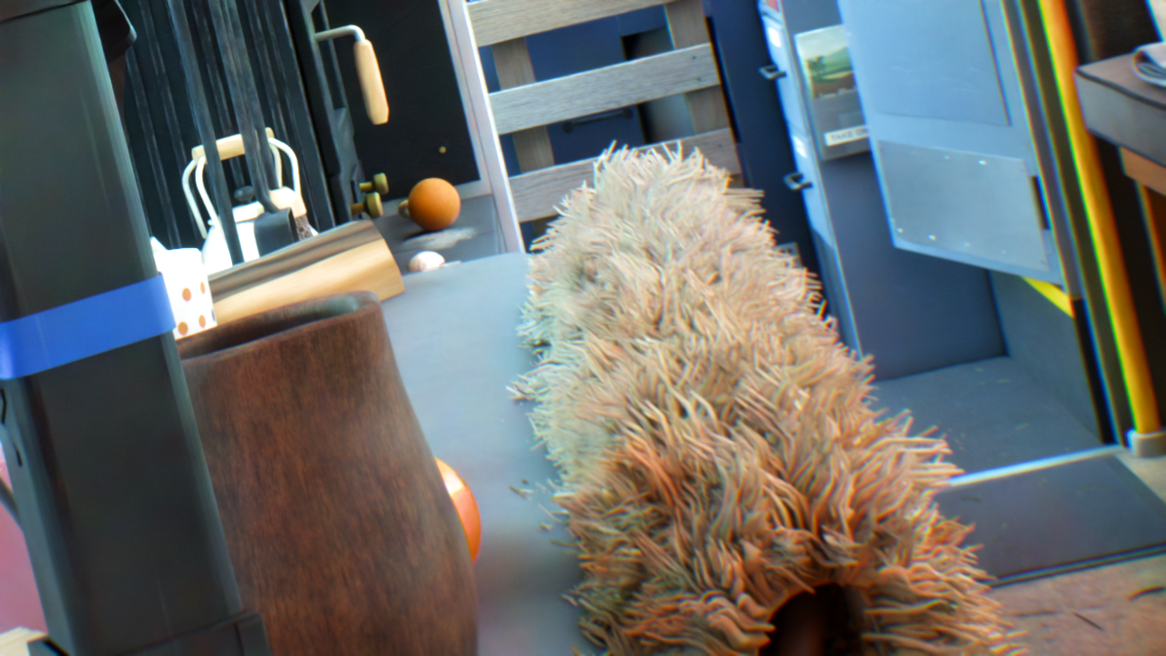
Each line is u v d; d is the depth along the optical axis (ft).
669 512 3.622
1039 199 12.768
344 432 3.362
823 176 14.953
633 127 16.233
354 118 11.473
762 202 16.174
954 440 13.448
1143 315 12.566
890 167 14.502
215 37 9.778
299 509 3.338
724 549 3.365
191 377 3.371
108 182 2.543
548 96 15.901
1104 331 12.592
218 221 9.185
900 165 14.362
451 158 11.437
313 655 3.325
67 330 2.521
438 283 6.963
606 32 16.213
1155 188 11.705
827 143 14.826
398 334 6.393
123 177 2.550
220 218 8.639
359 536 3.342
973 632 3.381
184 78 9.782
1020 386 14.167
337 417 3.362
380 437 3.384
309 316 3.638
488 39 15.919
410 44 11.425
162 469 2.539
